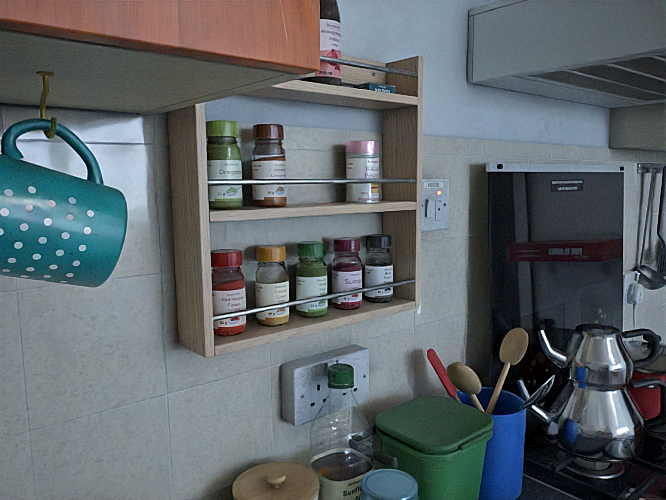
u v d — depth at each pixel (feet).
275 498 2.182
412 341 3.141
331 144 2.609
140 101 1.690
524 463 3.265
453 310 3.368
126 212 1.287
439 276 3.246
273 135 2.189
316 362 2.543
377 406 3.000
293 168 2.478
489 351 3.675
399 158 2.745
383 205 2.532
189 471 2.281
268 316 2.273
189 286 2.054
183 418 2.239
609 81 3.267
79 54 1.060
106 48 1.014
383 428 2.571
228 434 2.388
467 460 2.526
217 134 2.044
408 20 2.905
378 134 2.806
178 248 2.099
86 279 1.270
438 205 2.991
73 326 1.925
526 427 3.695
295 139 2.470
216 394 2.330
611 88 3.588
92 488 2.024
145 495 2.163
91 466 2.013
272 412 2.534
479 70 3.196
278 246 2.302
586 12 2.696
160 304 2.127
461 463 2.496
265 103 2.379
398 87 2.707
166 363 2.167
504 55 3.062
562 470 3.334
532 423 3.744
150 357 2.121
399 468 2.558
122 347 2.046
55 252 1.180
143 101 1.691
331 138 2.606
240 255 2.154
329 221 2.647
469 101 3.314
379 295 2.688
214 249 2.257
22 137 1.767
